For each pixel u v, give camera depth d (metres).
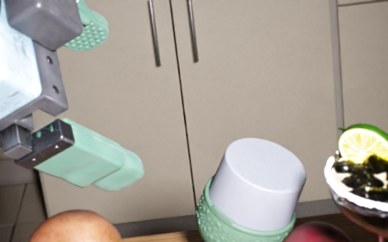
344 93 2.437
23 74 0.447
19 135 0.472
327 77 2.419
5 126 0.471
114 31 2.350
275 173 0.771
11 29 0.457
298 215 2.606
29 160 0.481
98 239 0.690
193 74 2.401
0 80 0.436
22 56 0.454
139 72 2.393
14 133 0.473
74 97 2.411
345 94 2.439
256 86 2.420
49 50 0.482
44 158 0.483
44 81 0.463
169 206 2.539
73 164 0.498
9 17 0.456
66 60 2.373
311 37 2.377
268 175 0.766
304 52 2.391
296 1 2.340
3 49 0.442
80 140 0.486
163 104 2.428
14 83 0.441
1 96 0.447
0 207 2.927
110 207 2.533
